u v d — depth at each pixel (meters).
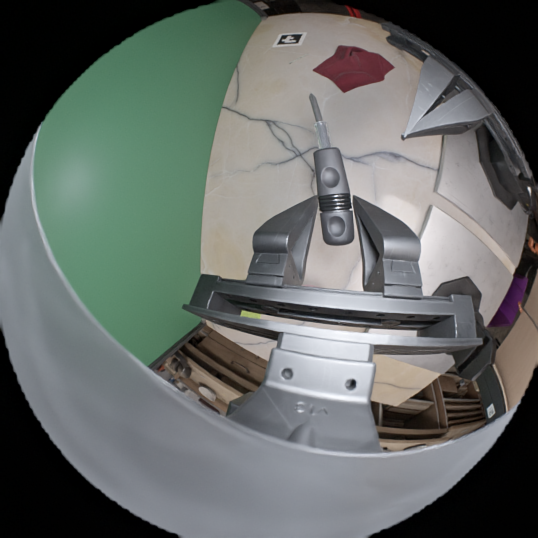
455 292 0.218
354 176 0.263
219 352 1.028
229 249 0.457
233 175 0.364
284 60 0.171
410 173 0.209
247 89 0.244
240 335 0.593
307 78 0.189
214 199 0.413
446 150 0.136
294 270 0.093
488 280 0.162
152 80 0.099
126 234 0.251
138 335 0.350
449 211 0.193
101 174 0.145
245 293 0.077
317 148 0.267
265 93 0.239
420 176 0.201
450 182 0.161
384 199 0.255
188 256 0.465
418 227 0.242
